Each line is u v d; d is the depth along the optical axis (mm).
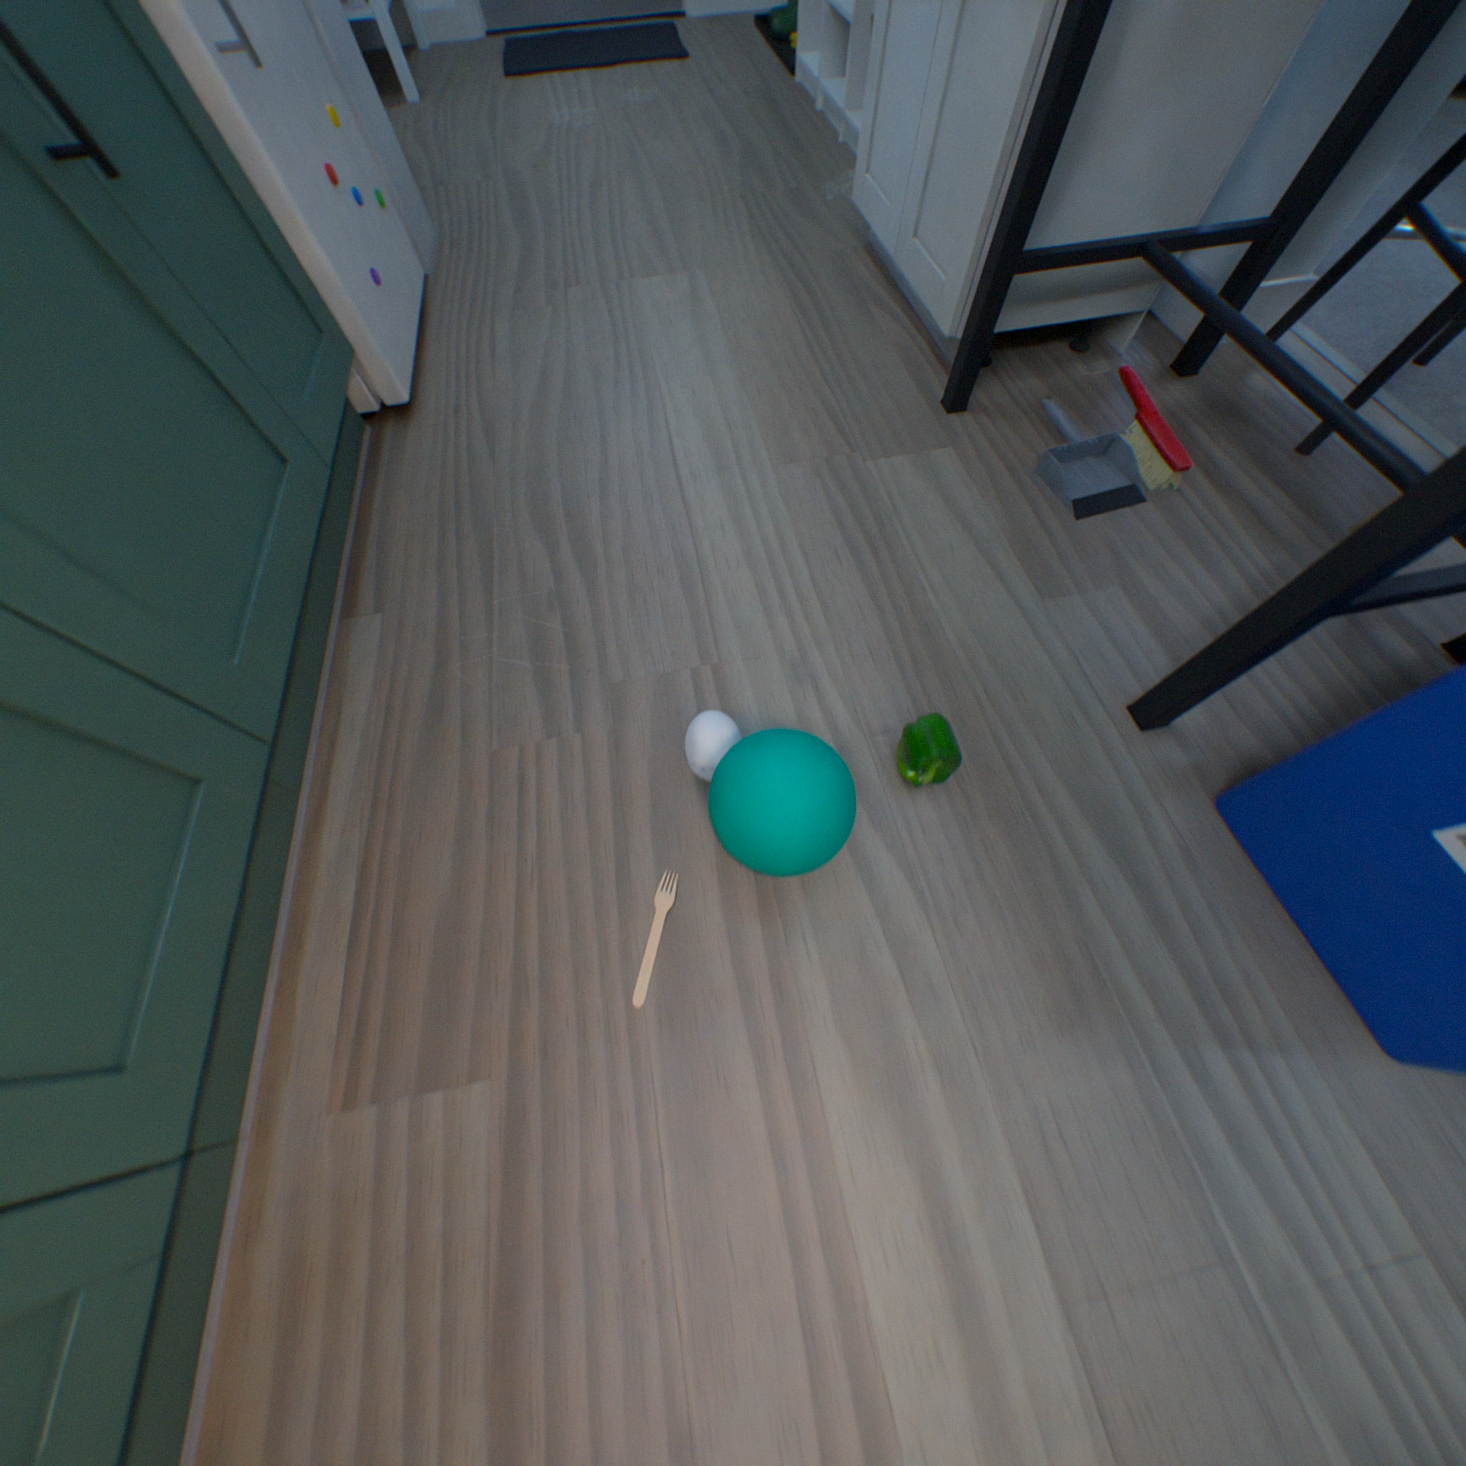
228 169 782
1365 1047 614
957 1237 550
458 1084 622
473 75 2212
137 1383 467
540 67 2203
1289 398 1138
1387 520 483
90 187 564
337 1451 495
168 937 498
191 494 624
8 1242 361
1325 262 1379
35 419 479
